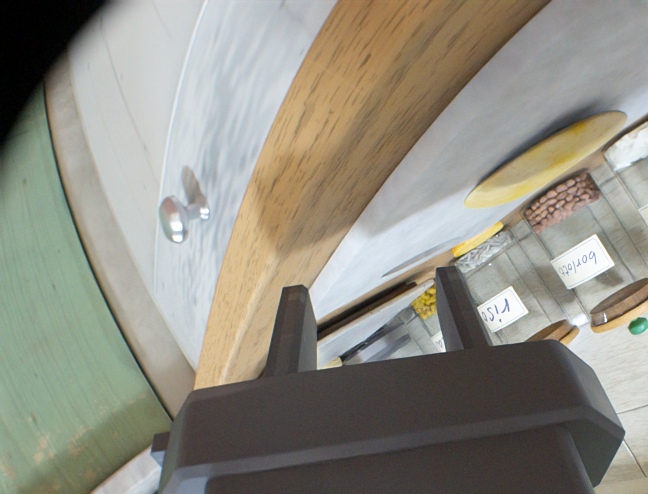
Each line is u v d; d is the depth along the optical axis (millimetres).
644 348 597
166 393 480
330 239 186
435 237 280
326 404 92
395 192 162
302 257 183
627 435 697
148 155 266
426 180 159
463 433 92
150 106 227
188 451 80
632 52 132
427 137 139
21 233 338
